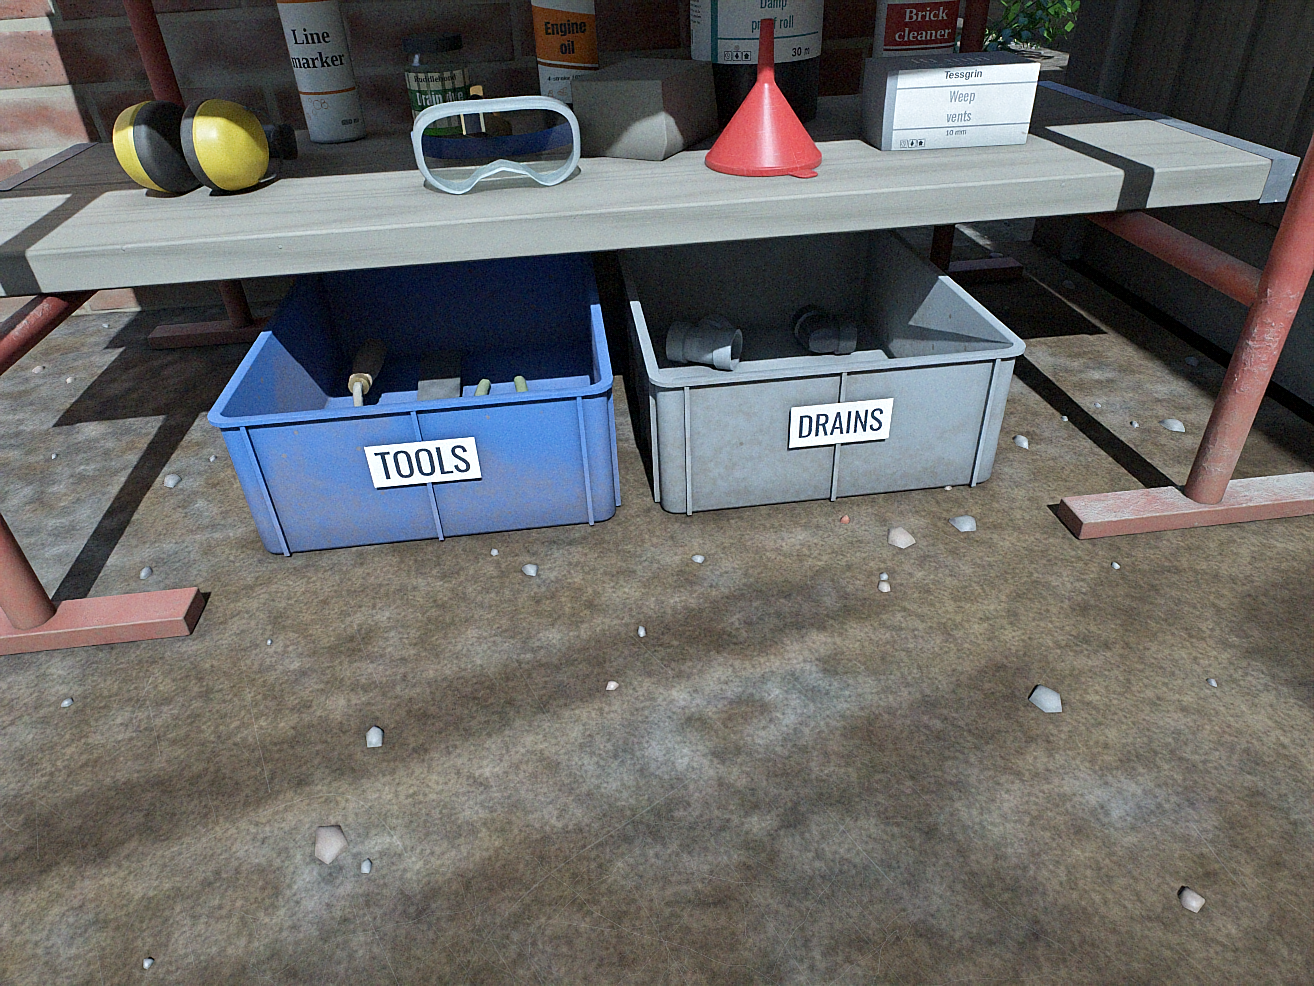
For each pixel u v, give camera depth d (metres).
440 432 0.722
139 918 0.494
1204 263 0.714
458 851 0.521
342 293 1.053
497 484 0.757
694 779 0.558
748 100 0.822
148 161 0.794
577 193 0.793
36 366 1.137
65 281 0.727
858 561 0.735
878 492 0.813
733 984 0.451
